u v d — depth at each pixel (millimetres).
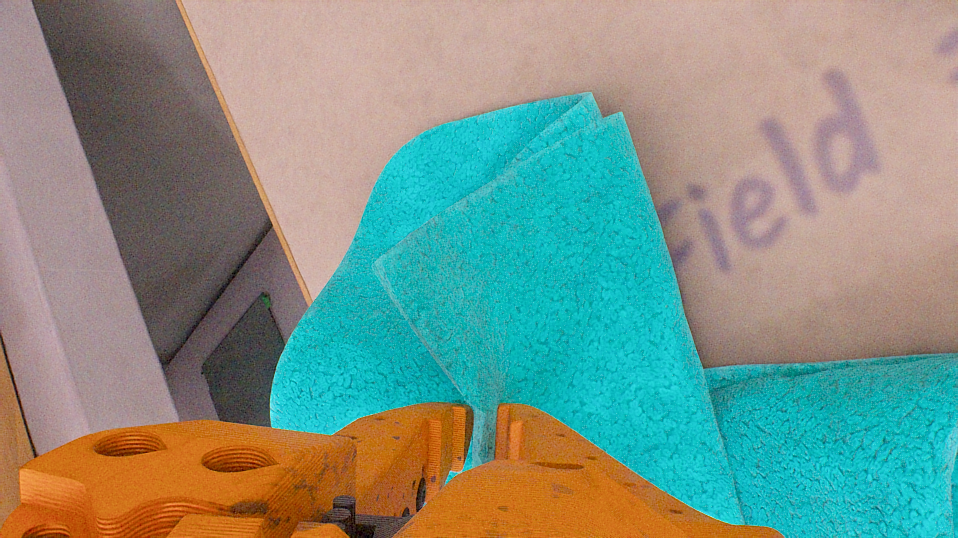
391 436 110
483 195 141
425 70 195
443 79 191
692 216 148
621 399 136
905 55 120
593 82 161
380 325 159
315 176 233
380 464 98
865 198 126
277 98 242
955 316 119
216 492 56
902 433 105
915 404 105
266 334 806
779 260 137
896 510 103
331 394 147
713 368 147
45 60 289
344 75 218
